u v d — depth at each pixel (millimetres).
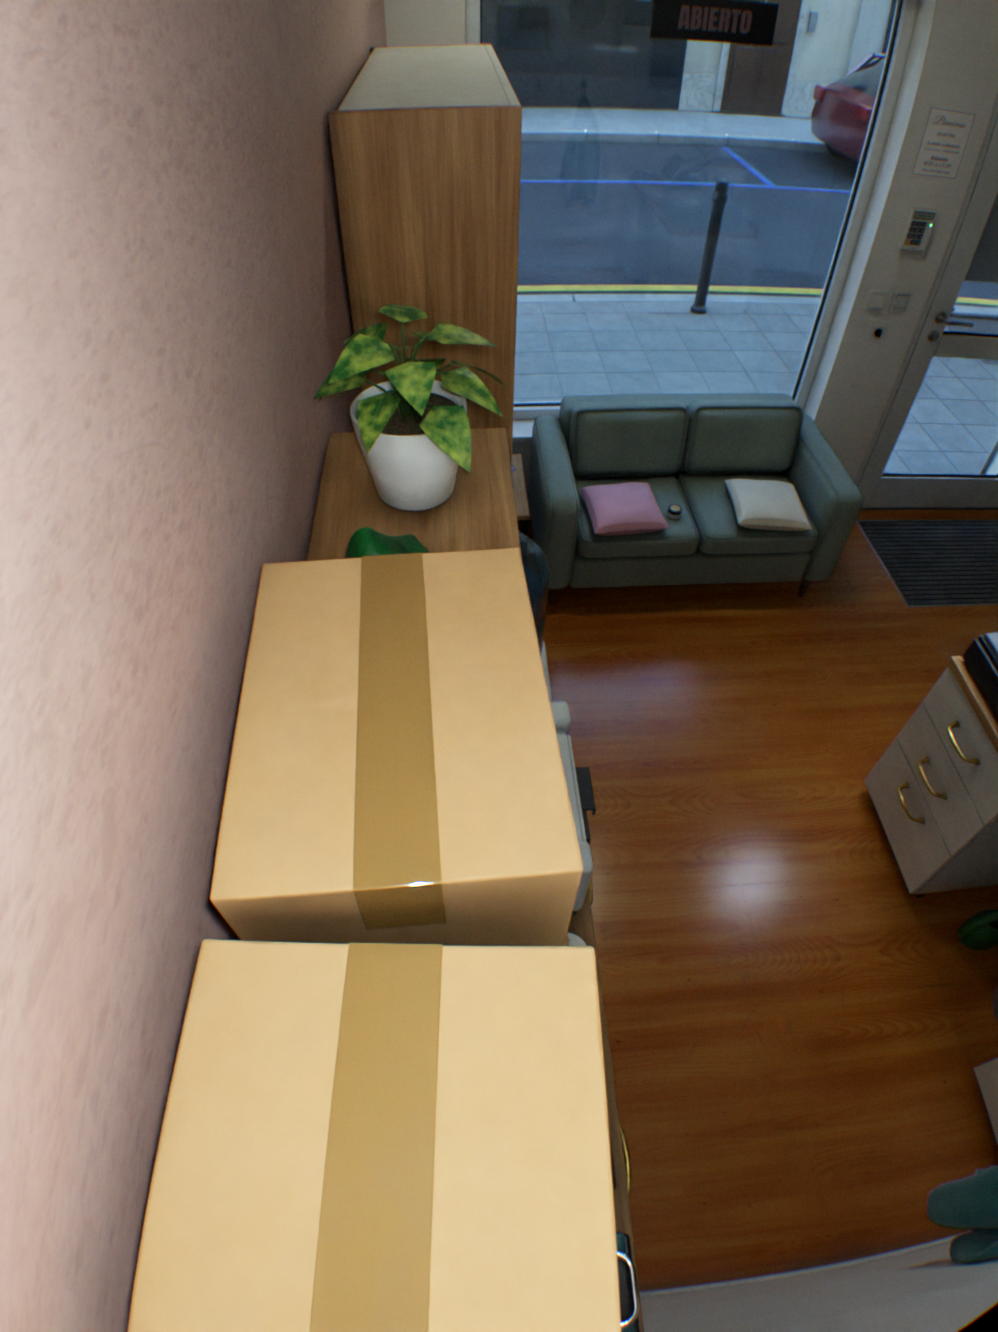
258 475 637
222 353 541
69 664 315
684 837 2392
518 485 2848
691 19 1982
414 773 424
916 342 2899
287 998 340
